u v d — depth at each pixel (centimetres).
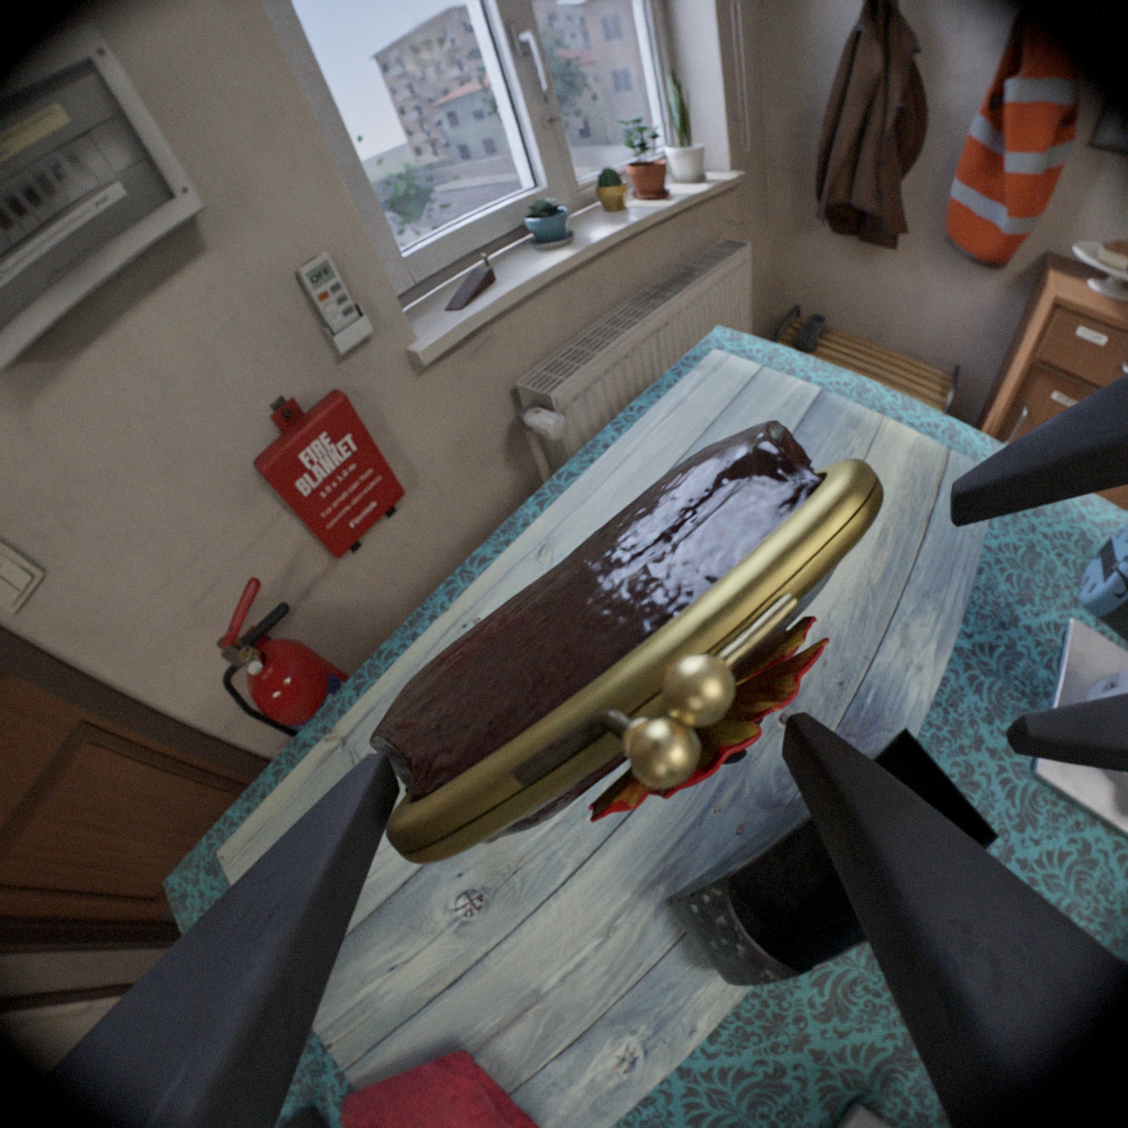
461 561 108.5
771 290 164.0
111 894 79.8
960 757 32.1
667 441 63.5
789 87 92.8
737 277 114.1
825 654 42.4
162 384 46.0
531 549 58.5
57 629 44.8
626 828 38.4
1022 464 6.8
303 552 76.1
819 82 86.0
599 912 34.3
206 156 34.9
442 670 11.2
